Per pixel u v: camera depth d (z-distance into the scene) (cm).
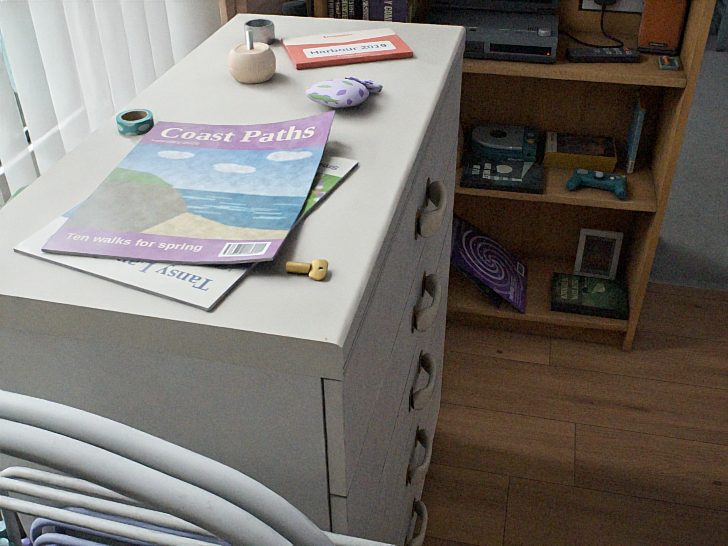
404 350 93.7
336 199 74.1
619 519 152.4
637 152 191.4
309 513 69.4
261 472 67.6
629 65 159.5
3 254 66.9
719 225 243.5
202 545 61.7
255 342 58.4
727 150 287.7
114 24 127.3
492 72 160.5
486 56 161.8
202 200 73.0
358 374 65.2
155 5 140.6
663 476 161.1
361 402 68.4
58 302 61.1
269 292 61.8
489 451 167.7
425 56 107.1
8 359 66.9
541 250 214.7
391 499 99.6
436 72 101.9
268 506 51.7
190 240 67.1
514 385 184.6
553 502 156.1
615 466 163.6
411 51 106.2
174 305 60.6
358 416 67.8
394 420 92.6
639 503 155.5
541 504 155.8
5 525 72.8
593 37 174.6
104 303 60.9
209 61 106.6
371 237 68.4
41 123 114.5
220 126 86.9
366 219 71.0
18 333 64.6
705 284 217.1
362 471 73.7
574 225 207.8
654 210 170.6
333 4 164.3
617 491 158.1
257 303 60.7
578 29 178.3
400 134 86.1
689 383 184.2
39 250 66.6
